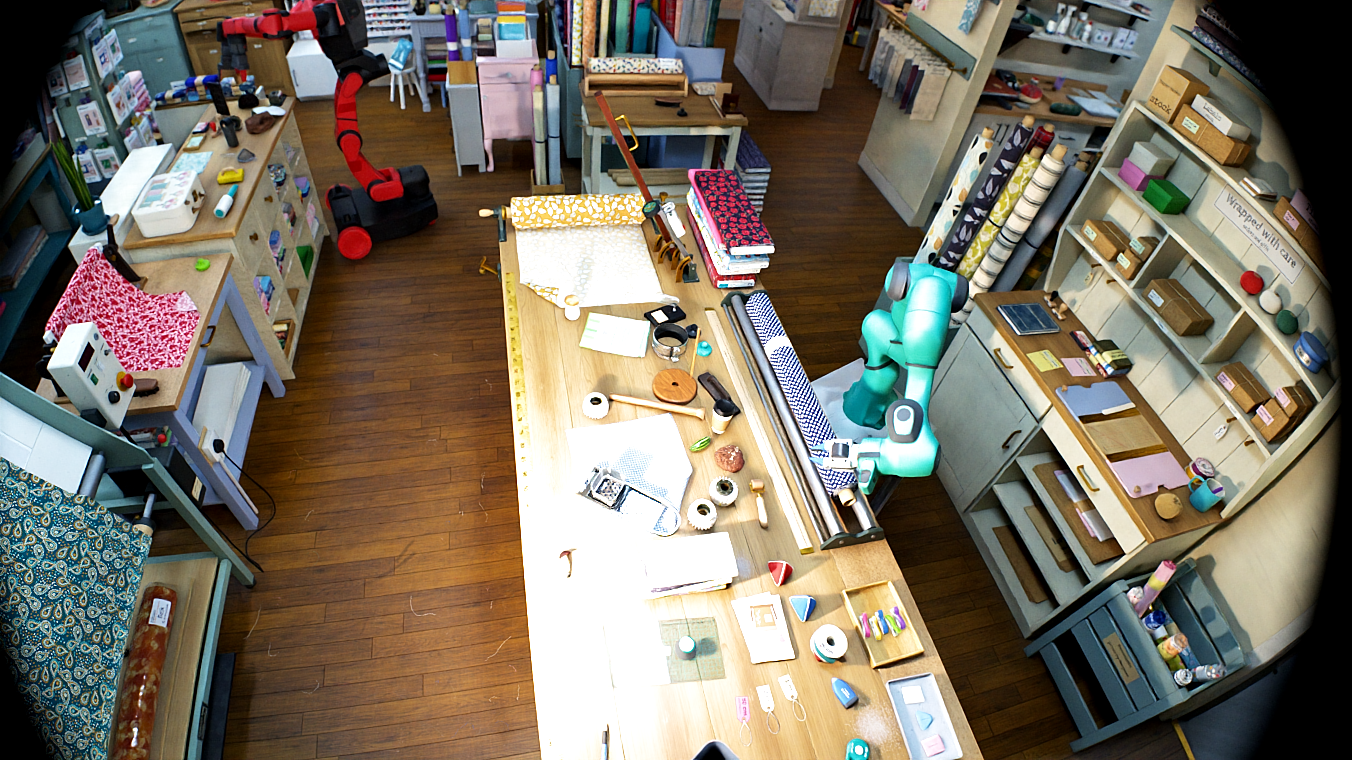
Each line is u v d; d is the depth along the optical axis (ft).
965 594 8.494
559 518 5.400
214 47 14.729
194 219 7.657
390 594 7.723
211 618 6.485
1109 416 6.990
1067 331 8.034
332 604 7.546
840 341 11.701
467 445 9.326
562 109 14.864
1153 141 6.712
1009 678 7.735
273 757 6.326
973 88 12.130
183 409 6.459
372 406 9.624
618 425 6.134
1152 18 13.312
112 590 4.945
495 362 10.485
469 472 9.021
